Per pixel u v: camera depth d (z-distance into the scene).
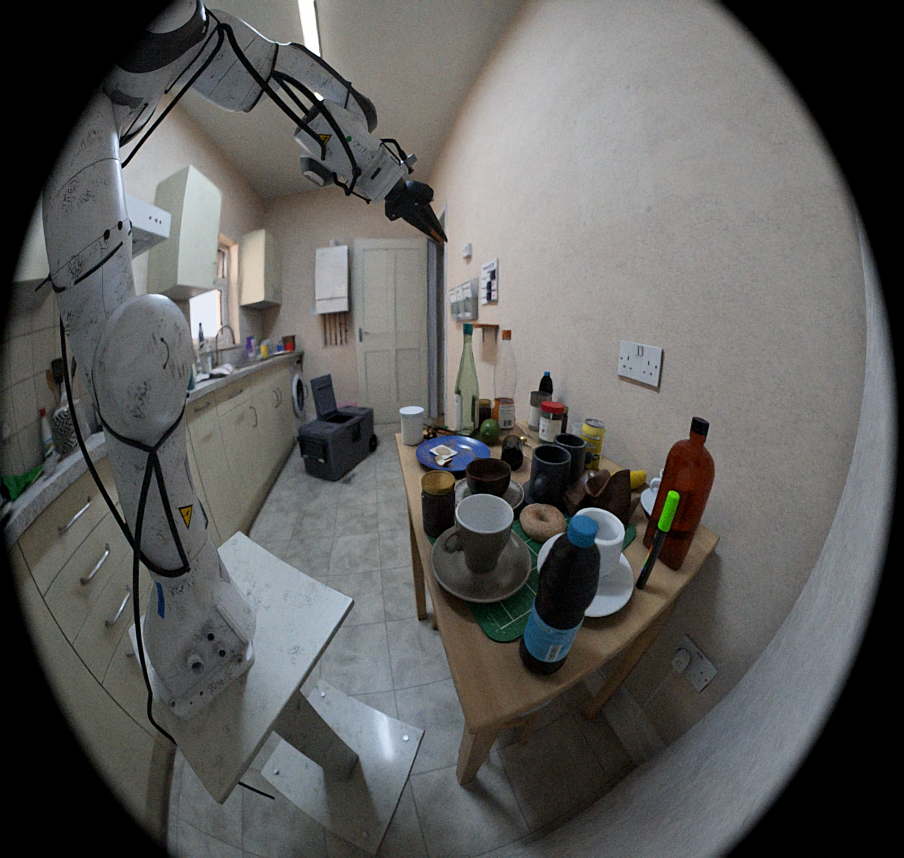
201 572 0.196
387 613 1.069
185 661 0.140
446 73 1.013
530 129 0.764
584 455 0.536
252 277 2.055
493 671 0.227
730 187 0.184
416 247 2.888
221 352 1.686
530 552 0.386
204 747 0.089
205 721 0.117
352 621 1.008
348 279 2.795
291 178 2.024
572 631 0.187
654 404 0.531
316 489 1.976
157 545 0.146
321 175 0.314
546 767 0.461
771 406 0.217
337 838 0.231
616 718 0.510
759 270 0.190
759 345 0.230
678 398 0.456
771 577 0.182
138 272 0.623
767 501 0.223
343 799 0.354
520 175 0.928
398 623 1.026
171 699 0.106
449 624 0.284
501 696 0.200
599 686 0.629
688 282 0.375
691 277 0.363
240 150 1.212
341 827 0.266
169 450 0.158
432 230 0.485
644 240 0.465
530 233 0.959
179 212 0.694
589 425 0.566
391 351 3.175
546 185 0.785
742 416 0.290
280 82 0.142
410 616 1.063
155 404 0.118
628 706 0.486
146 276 0.705
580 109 0.487
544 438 0.762
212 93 0.088
